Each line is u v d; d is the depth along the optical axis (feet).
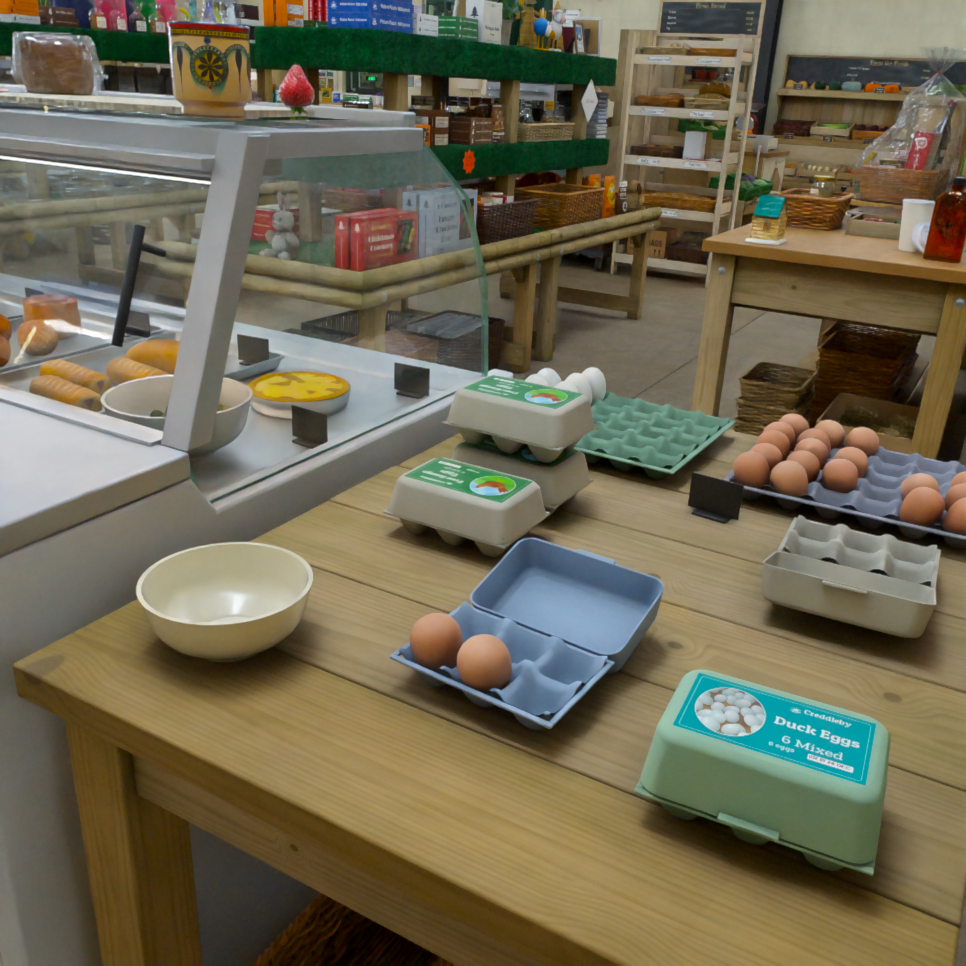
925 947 1.908
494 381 3.796
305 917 3.763
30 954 3.204
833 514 3.793
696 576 3.334
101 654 2.719
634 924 1.927
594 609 2.948
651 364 15.879
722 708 2.180
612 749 2.435
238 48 3.313
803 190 10.625
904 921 1.967
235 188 3.232
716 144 22.636
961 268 7.953
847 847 1.961
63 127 3.735
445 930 2.262
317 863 2.434
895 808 2.282
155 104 3.807
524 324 14.724
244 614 2.901
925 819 2.251
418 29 11.842
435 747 2.409
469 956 2.249
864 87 31.523
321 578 3.192
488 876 2.025
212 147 3.390
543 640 2.714
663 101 21.696
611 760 2.395
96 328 6.026
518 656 2.740
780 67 33.069
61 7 15.253
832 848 1.975
